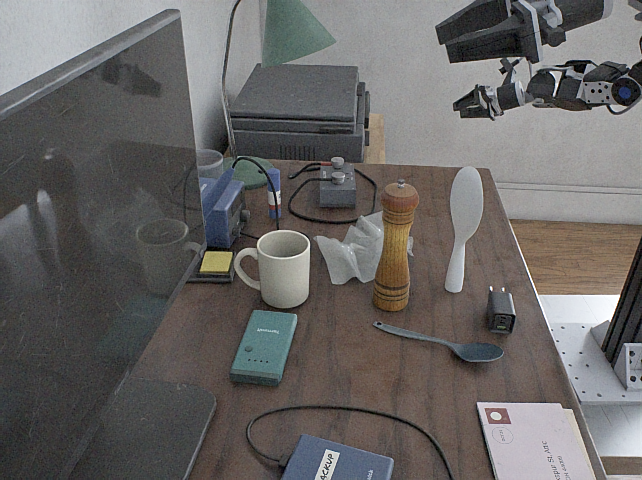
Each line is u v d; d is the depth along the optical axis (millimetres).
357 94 1563
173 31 638
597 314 1307
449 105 2363
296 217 1127
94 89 491
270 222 1110
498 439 685
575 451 672
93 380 538
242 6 1917
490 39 531
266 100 1500
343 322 868
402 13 2189
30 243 426
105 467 640
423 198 1197
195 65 1417
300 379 771
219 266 954
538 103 1281
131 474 633
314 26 1030
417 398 745
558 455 668
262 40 2283
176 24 644
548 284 2190
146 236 620
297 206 1164
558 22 521
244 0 1943
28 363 438
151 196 623
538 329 859
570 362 1165
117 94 530
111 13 936
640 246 1055
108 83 513
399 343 831
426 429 704
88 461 647
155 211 637
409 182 1257
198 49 1435
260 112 1432
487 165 2489
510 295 866
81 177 485
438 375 779
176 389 737
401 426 707
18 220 410
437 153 2478
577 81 1201
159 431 682
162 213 656
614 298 1357
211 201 897
